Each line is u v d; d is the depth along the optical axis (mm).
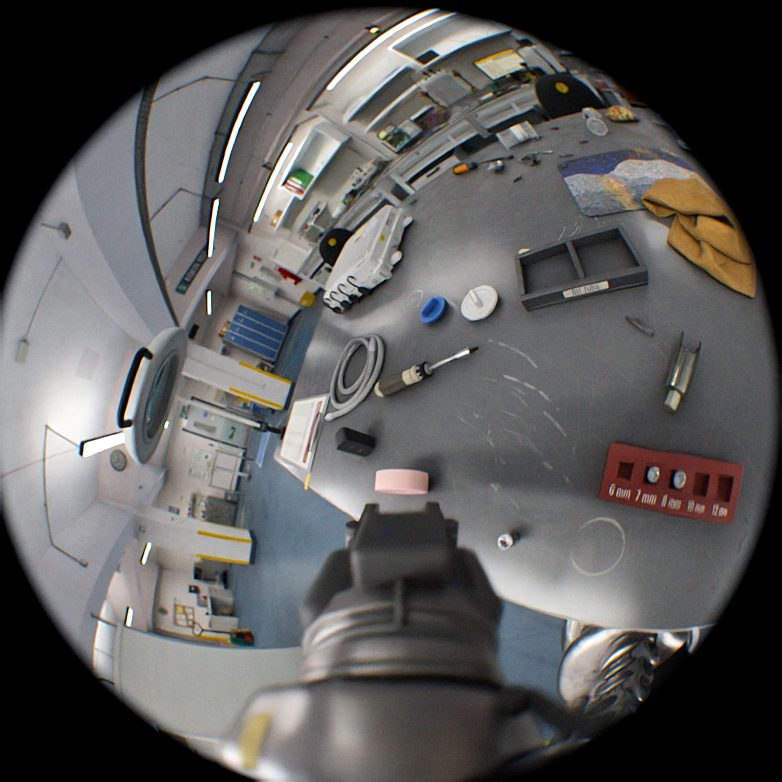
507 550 205
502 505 230
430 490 312
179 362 312
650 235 126
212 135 1128
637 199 126
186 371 2984
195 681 551
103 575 846
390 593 58
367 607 53
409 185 1880
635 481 122
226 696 574
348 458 492
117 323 1777
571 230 234
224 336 5861
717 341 65
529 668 479
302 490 2617
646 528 106
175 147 785
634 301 158
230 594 4453
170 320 2372
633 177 117
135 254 900
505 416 265
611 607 95
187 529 2796
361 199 2129
